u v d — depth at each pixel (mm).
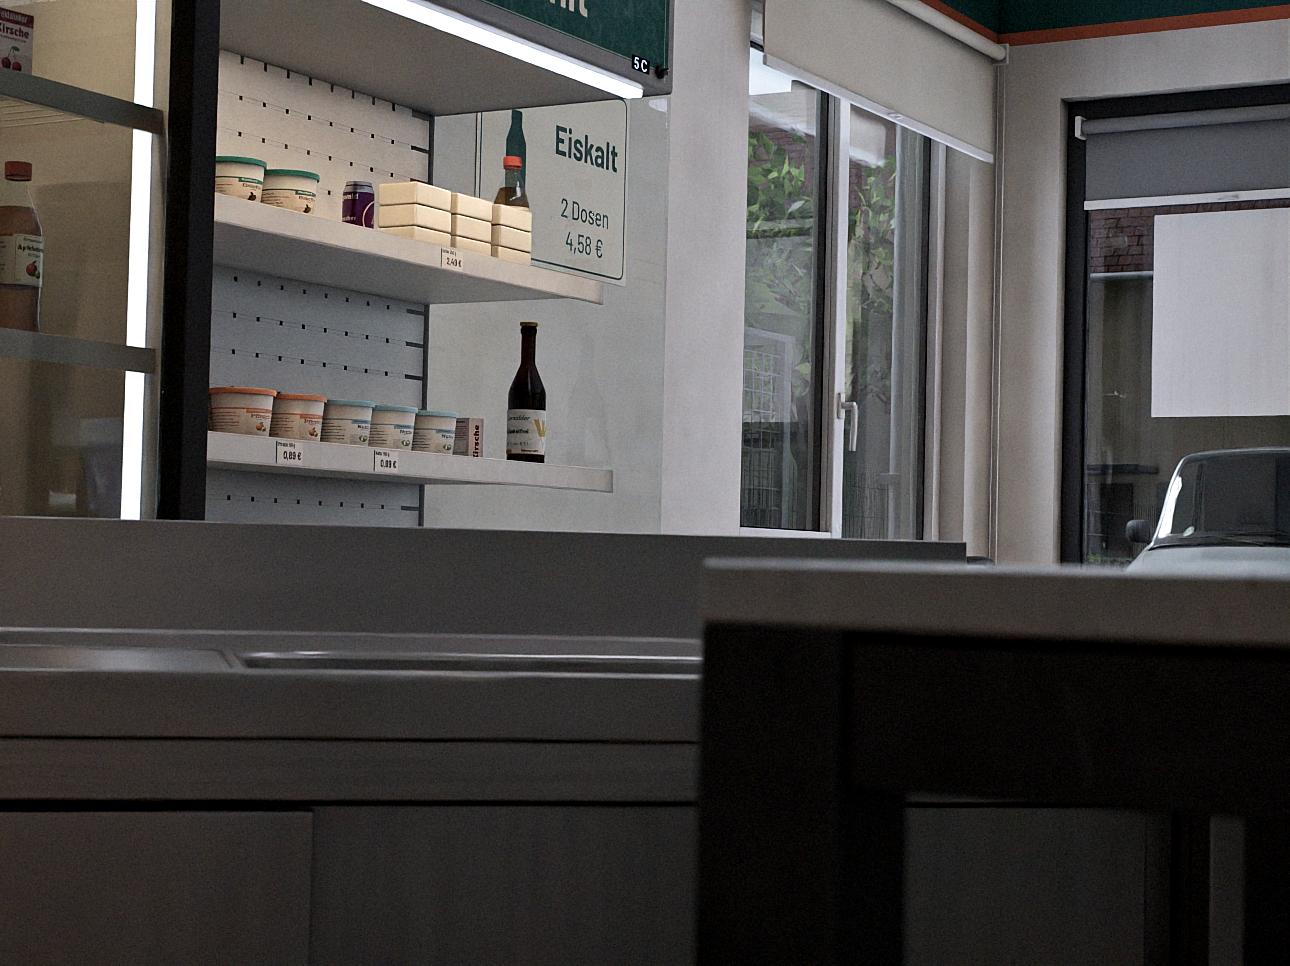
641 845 1482
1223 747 501
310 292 3999
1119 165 6850
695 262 5392
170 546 2047
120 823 1383
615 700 1430
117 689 1370
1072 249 6945
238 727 1383
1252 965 935
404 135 4235
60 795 1371
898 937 573
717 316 5485
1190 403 6767
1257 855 936
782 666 555
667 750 1446
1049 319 6902
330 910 1440
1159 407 6812
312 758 1401
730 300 5542
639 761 1442
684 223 5347
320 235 3401
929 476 6800
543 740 1438
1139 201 6806
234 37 3711
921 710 538
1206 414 6742
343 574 2077
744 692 560
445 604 2095
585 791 1435
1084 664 518
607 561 2127
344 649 1981
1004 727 527
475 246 3824
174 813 1390
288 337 3947
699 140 5408
